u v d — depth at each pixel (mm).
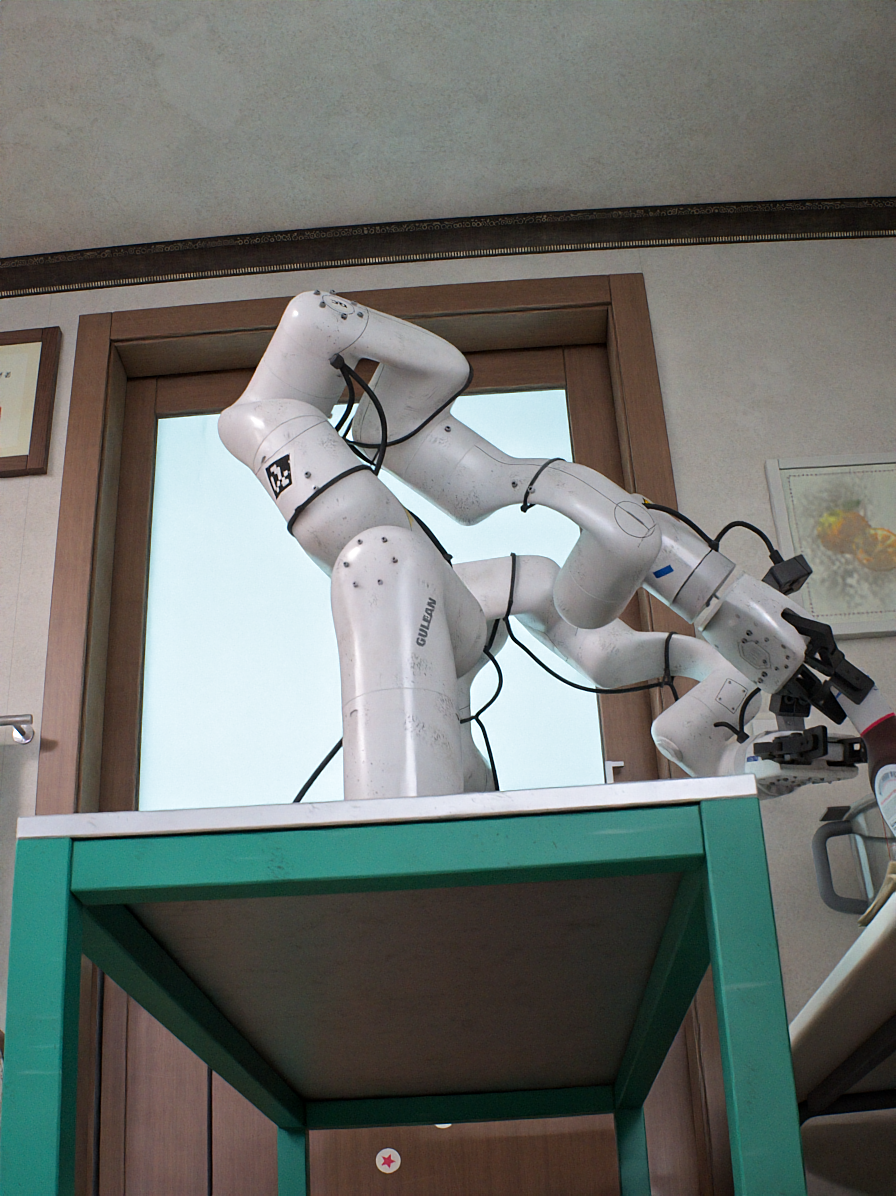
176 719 2374
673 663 1841
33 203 2488
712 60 2277
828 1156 1893
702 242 2601
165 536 2532
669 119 2392
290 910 1101
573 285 2559
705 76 2308
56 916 912
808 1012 1380
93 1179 1131
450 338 2605
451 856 921
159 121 2340
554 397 2622
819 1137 1905
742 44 2247
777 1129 831
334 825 935
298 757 2334
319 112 2346
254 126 2365
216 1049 1392
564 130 2408
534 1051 1653
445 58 2256
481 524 2510
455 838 926
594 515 1396
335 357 1376
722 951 882
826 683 1498
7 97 2265
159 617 2461
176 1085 2091
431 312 2548
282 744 2346
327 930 1154
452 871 917
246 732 2358
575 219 2588
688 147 2452
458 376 1448
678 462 2397
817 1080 1679
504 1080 1819
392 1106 1884
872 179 2530
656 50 2256
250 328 2560
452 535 2504
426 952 1228
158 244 2599
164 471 2593
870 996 1268
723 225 2596
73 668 2268
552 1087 1888
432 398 1450
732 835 915
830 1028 1389
